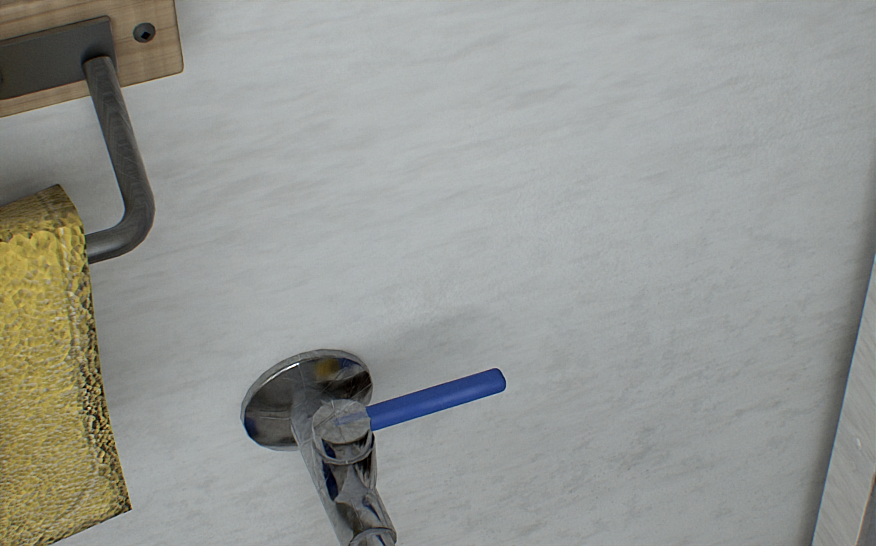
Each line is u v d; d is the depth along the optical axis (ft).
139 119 2.204
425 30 2.274
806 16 2.507
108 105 2.005
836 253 2.897
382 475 2.856
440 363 2.723
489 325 2.705
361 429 2.426
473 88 2.370
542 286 2.689
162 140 2.239
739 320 2.923
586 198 2.594
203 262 2.404
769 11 2.474
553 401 2.888
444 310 2.645
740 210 2.737
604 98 2.471
